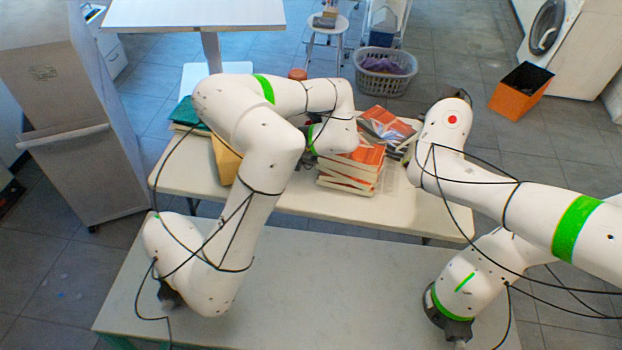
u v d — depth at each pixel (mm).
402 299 1104
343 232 2128
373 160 1270
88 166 1694
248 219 762
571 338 1813
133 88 2856
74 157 1630
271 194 740
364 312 1071
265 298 1081
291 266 1151
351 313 1067
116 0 2182
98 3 3079
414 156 910
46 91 1388
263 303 1071
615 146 2757
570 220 622
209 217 2139
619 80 2962
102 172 1750
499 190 738
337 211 1319
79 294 1797
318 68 3182
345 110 1108
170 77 2975
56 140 1460
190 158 1440
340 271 1150
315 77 3094
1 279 1832
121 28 2005
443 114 862
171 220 944
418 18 3889
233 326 1024
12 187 2090
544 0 3098
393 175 1445
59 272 1873
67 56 1332
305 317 1052
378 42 3047
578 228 610
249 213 755
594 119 2954
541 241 663
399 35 3633
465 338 988
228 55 3228
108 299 1051
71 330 1699
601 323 1871
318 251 1191
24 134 1459
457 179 809
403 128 1469
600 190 2460
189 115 1502
